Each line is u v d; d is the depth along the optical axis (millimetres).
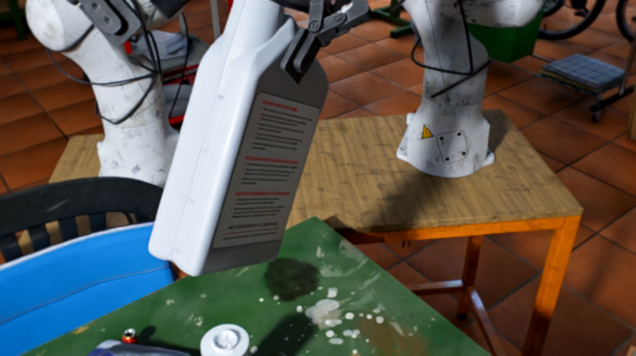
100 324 741
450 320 1654
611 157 2369
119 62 904
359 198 1034
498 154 1151
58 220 811
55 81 3099
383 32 3647
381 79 3050
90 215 834
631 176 2251
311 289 786
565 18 3813
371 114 2720
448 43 983
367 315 746
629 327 1623
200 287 794
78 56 879
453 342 707
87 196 820
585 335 1600
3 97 2942
